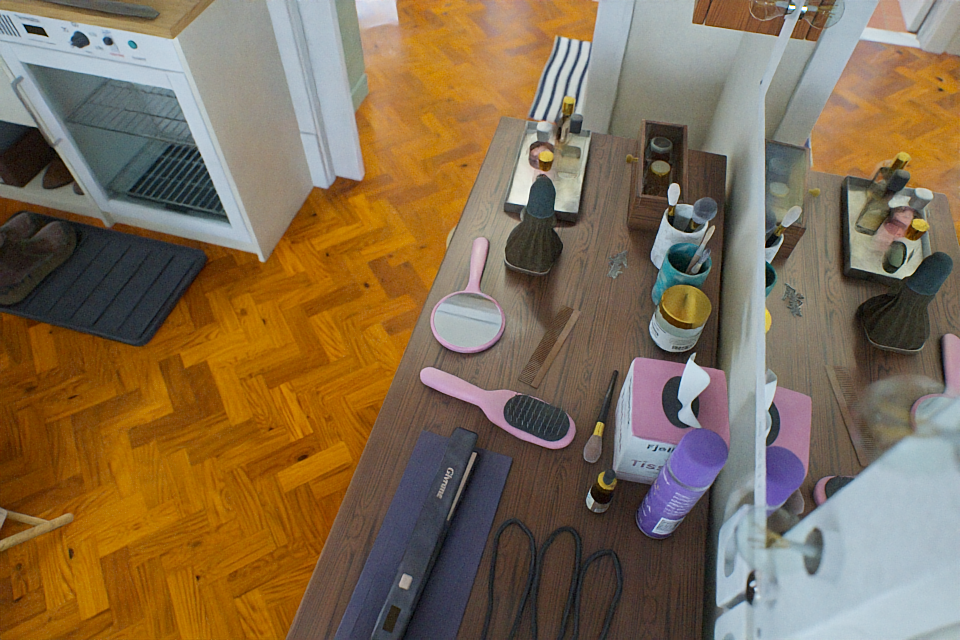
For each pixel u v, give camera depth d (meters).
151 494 1.582
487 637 0.707
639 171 1.075
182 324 1.898
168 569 1.475
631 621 0.719
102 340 1.859
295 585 1.458
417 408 0.879
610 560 0.759
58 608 1.421
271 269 2.034
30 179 2.141
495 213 1.114
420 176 2.314
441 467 0.747
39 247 1.955
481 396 0.871
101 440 1.668
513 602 0.729
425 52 2.812
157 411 1.722
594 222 1.104
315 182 2.258
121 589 1.447
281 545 1.512
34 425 1.691
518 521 0.780
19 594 1.438
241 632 1.397
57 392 1.753
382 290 1.988
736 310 0.973
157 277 1.998
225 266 2.039
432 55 2.798
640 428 0.727
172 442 1.668
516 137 1.243
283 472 1.622
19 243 1.898
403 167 2.343
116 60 1.550
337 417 1.719
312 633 0.707
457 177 2.314
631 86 1.675
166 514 1.552
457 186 2.285
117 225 2.142
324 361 1.826
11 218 2.119
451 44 2.854
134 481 1.602
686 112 1.692
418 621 0.712
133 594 1.441
